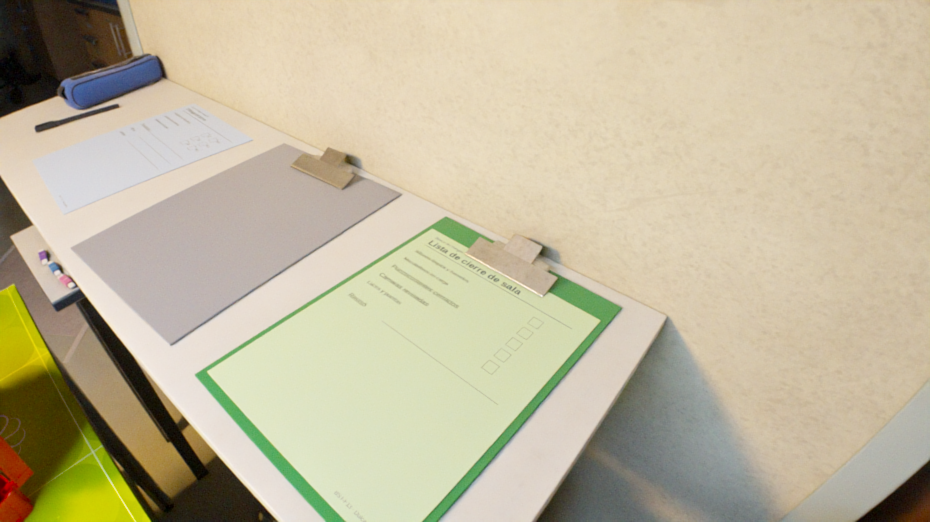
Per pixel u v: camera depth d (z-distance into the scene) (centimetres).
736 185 36.7
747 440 47.8
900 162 28.4
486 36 44.2
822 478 43.8
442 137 54.2
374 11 51.1
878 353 35.1
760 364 42.8
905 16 24.2
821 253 34.7
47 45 344.5
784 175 33.9
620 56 37.5
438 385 39.3
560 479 34.0
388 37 51.8
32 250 90.2
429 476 33.5
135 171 65.0
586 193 46.0
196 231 54.4
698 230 40.6
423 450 35.0
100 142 71.9
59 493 51.8
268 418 36.5
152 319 43.9
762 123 33.2
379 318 44.8
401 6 48.5
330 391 38.6
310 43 60.5
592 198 45.8
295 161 66.3
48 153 69.6
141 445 143.4
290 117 71.9
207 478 137.0
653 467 59.3
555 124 44.4
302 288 48.2
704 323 44.7
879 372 35.6
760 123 33.3
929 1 22.6
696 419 51.0
